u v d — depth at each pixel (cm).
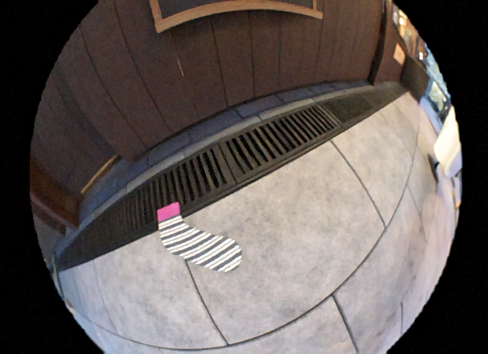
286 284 26.7
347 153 41.7
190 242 33.1
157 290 26.4
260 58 40.2
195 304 25.2
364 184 35.7
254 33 31.4
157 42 21.5
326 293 23.5
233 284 27.9
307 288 25.3
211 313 24.0
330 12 24.9
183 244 32.9
